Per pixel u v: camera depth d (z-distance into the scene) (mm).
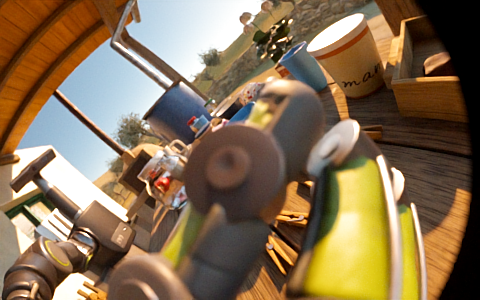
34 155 2220
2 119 1135
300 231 152
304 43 231
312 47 180
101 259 502
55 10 766
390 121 114
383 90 136
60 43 1172
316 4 2703
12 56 748
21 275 103
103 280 496
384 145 113
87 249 405
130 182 1983
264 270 153
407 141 87
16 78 980
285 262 141
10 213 1265
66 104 1824
